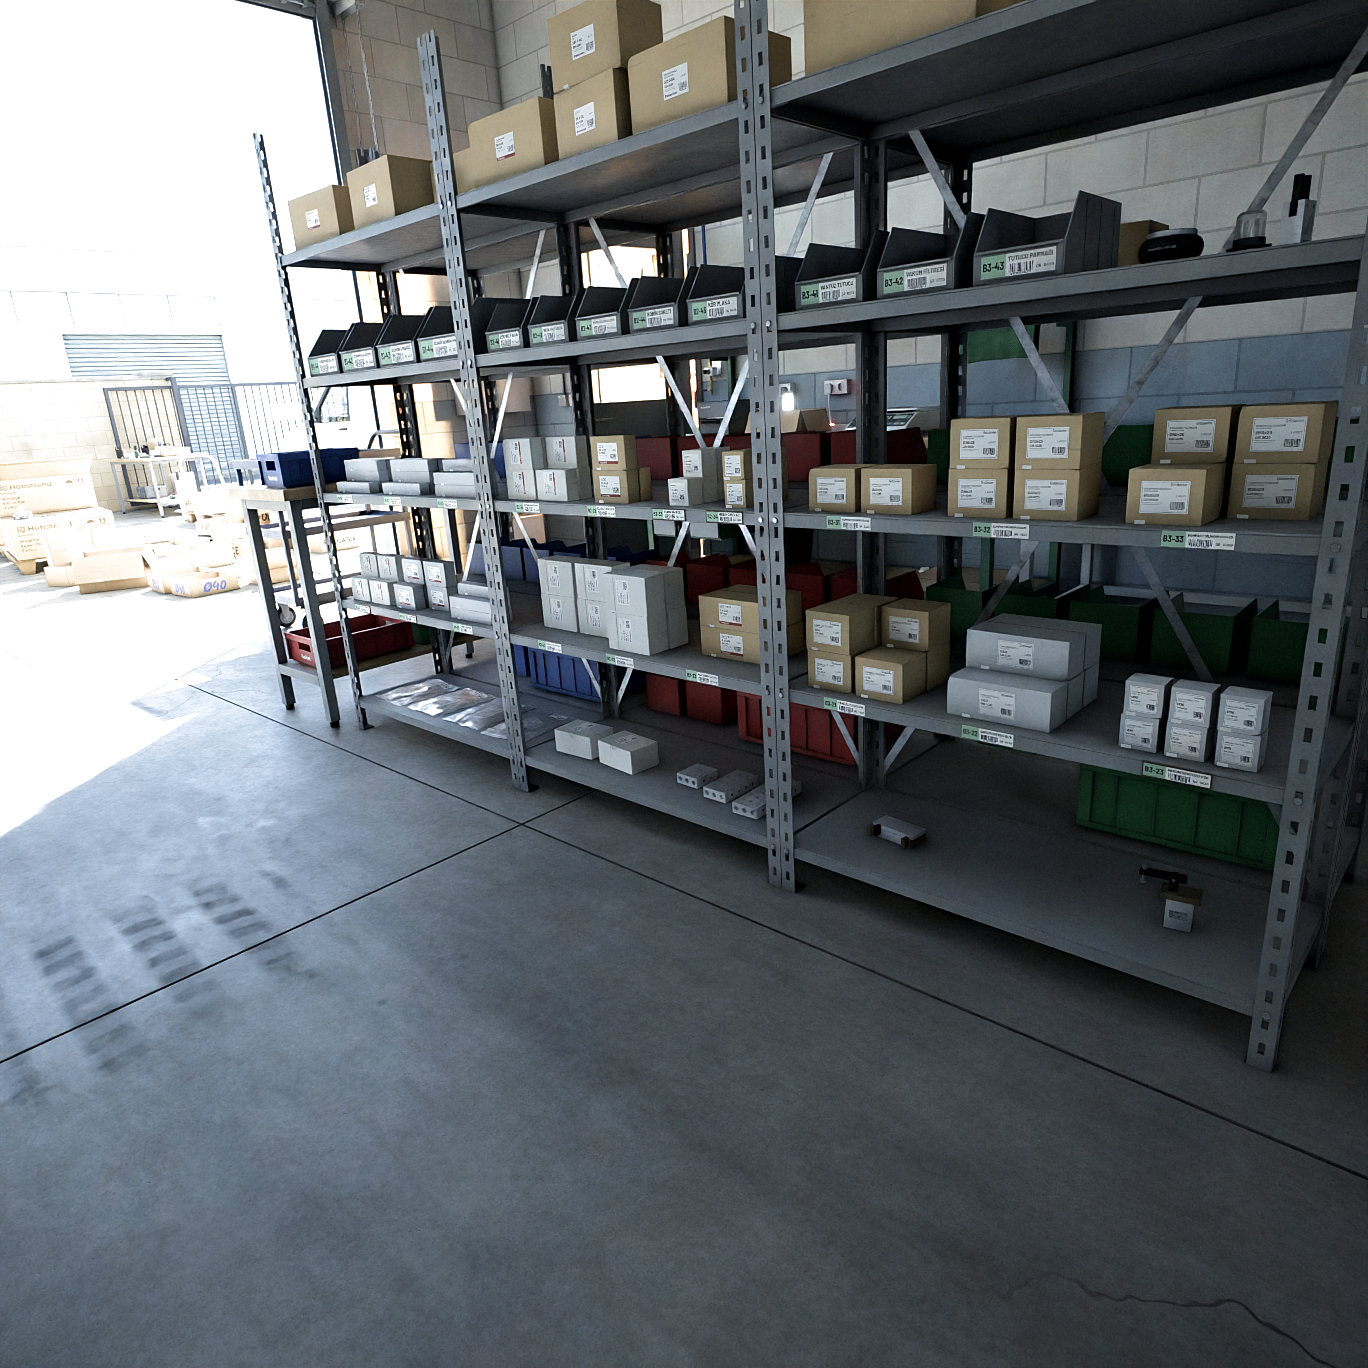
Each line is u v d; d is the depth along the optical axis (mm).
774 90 1654
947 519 1645
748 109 1695
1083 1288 1175
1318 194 3299
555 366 2782
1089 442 1513
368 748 3270
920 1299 1175
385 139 5425
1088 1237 1244
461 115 5752
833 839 2130
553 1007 1794
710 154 2073
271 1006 1855
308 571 3345
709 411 4957
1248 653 2012
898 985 1791
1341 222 3276
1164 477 1420
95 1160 1490
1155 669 1964
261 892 2311
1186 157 3536
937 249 1760
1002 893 1861
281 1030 1780
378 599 3207
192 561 7778
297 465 3276
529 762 2765
